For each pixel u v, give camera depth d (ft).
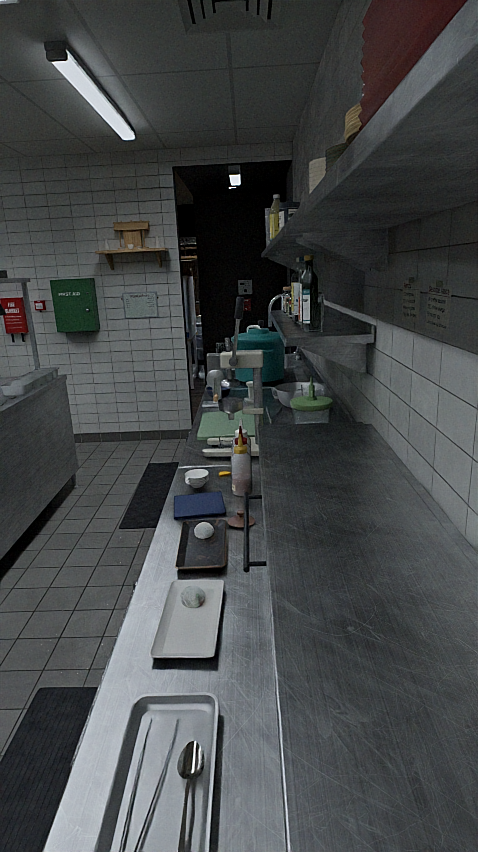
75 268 15.262
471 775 1.765
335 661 2.306
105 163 14.405
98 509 11.951
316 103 9.374
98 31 7.322
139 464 14.692
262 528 4.558
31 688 6.781
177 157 14.321
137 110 10.878
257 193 19.954
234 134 13.134
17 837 4.954
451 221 3.462
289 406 8.331
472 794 1.702
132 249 14.384
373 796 1.711
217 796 2.243
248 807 2.191
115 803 2.213
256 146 14.197
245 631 3.263
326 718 2.016
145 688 2.851
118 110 10.655
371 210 3.241
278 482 4.280
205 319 21.425
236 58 8.479
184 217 22.403
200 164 14.361
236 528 4.581
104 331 15.796
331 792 1.731
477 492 3.219
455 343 3.473
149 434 16.756
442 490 3.819
